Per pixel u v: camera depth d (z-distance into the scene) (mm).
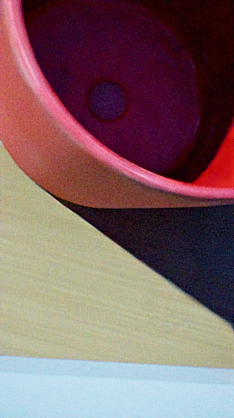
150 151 385
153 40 393
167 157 387
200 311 390
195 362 386
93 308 377
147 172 288
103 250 382
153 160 385
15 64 288
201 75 394
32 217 376
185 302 389
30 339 369
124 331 380
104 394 71
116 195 318
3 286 369
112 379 73
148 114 387
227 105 381
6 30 286
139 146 384
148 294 385
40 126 299
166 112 390
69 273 377
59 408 69
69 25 384
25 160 354
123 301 381
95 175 302
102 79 383
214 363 388
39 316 371
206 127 389
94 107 379
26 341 368
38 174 356
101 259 381
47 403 70
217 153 371
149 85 389
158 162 386
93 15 387
